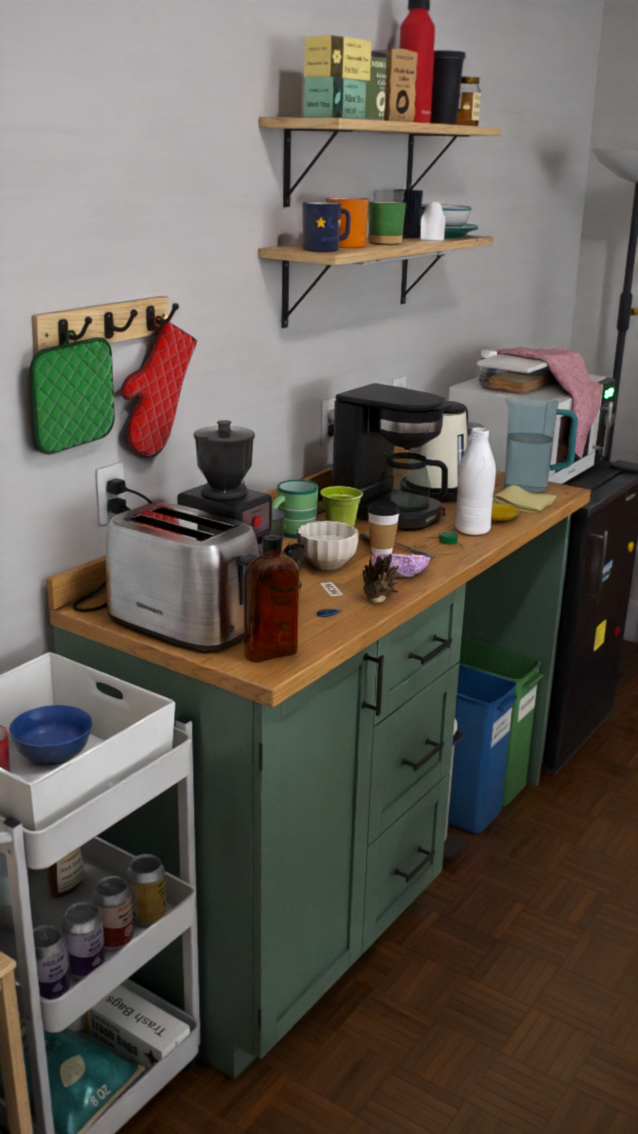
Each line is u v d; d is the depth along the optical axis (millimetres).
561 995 2325
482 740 2763
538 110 3209
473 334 3192
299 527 2343
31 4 1668
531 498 2632
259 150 2202
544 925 2537
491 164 3042
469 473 2350
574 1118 2024
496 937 2495
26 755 1787
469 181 2959
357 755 2069
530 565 2889
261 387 2396
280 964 2020
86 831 1628
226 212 2164
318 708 1913
